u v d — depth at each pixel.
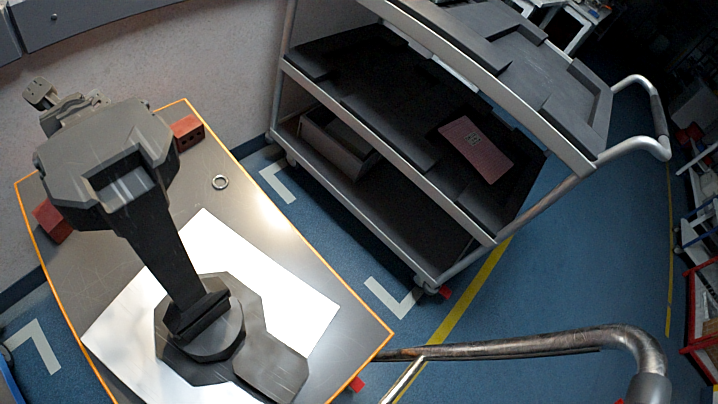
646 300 1.742
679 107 4.245
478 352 0.426
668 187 2.854
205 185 0.694
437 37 0.619
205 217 0.638
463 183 0.923
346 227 1.341
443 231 1.239
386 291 1.246
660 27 8.417
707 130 3.967
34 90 0.372
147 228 0.221
